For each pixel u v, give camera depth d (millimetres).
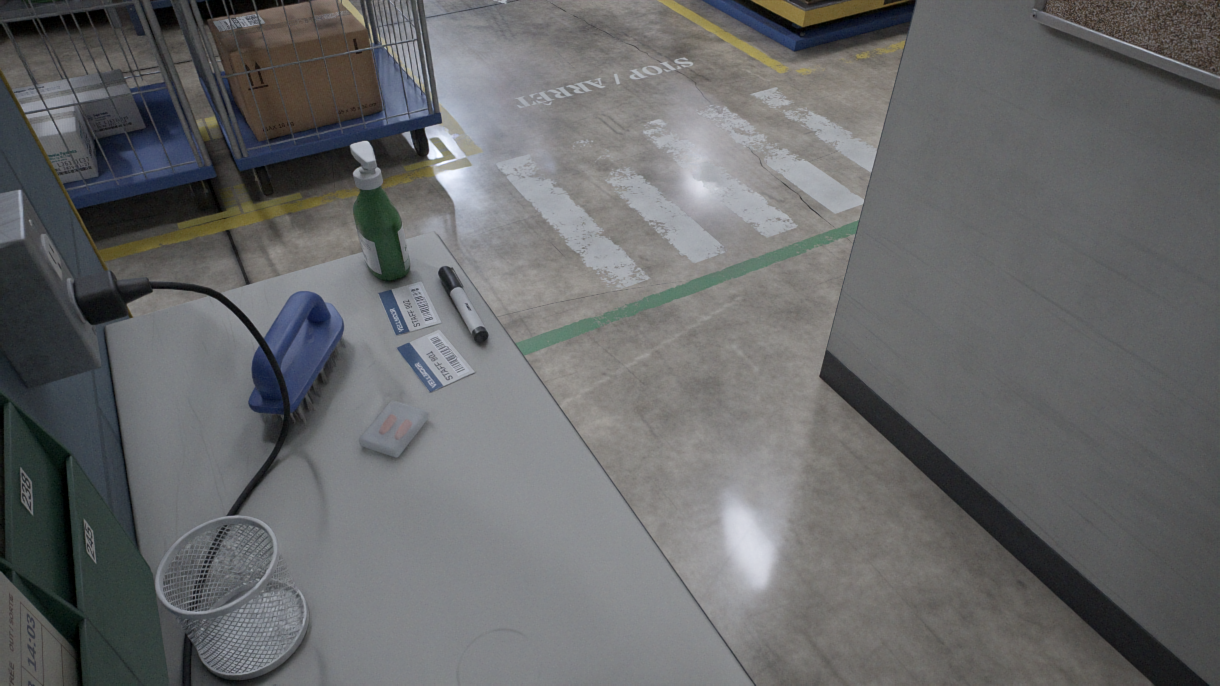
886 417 2020
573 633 651
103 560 415
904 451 2003
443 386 856
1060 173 1405
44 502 389
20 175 822
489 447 795
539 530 723
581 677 624
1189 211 1244
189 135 2587
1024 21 1373
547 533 721
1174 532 1445
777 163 3068
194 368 879
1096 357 1461
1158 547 1483
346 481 764
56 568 373
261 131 2771
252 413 830
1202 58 1148
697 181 2975
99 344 882
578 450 791
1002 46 1423
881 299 1901
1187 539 1428
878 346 1965
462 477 767
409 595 676
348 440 802
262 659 633
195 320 938
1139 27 1205
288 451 792
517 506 742
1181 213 1255
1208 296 1261
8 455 370
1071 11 1283
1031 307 1545
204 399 845
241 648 640
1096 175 1351
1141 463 1455
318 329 869
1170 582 1486
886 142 1727
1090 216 1383
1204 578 1426
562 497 750
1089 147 1346
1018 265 1539
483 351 898
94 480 665
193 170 2652
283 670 630
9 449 372
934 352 1807
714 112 3381
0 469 371
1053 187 1424
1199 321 1285
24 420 404
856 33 3963
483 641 646
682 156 3111
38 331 564
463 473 771
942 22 1512
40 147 977
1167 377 1360
